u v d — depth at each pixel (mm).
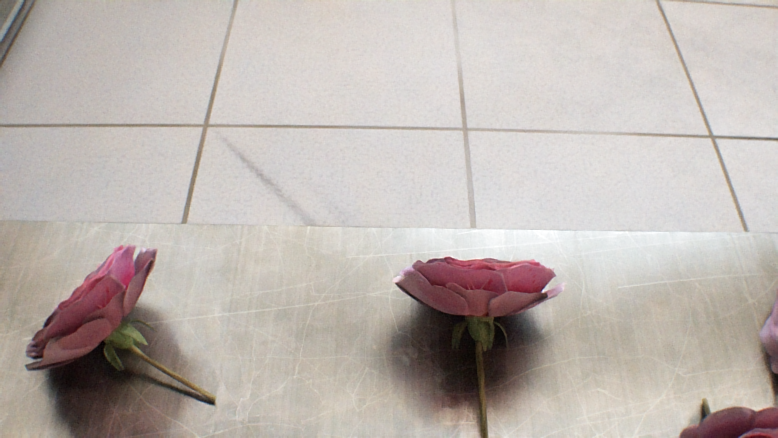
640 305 572
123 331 506
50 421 500
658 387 528
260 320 558
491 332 540
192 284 576
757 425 432
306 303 568
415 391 524
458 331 519
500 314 509
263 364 535
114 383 521
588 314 567
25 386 516
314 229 613
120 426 500
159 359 534
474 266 491
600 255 602
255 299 569
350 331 554
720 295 579
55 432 495
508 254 601
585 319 564
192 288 574
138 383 522
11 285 570
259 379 527
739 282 587
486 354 544
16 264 583
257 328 553
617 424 509
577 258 600
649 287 583
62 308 468
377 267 591
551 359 542
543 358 542
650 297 577
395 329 556
